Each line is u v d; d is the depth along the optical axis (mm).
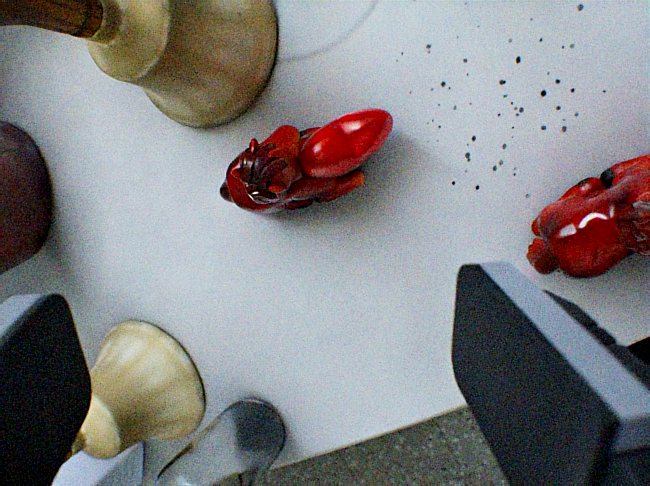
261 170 147
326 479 1301
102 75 247
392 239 206
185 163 239
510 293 58
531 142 176
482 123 181
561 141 172
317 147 164
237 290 244
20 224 258
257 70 204
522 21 167
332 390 236
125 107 246
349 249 215
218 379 264
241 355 253
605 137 165
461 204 192
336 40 196
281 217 225
